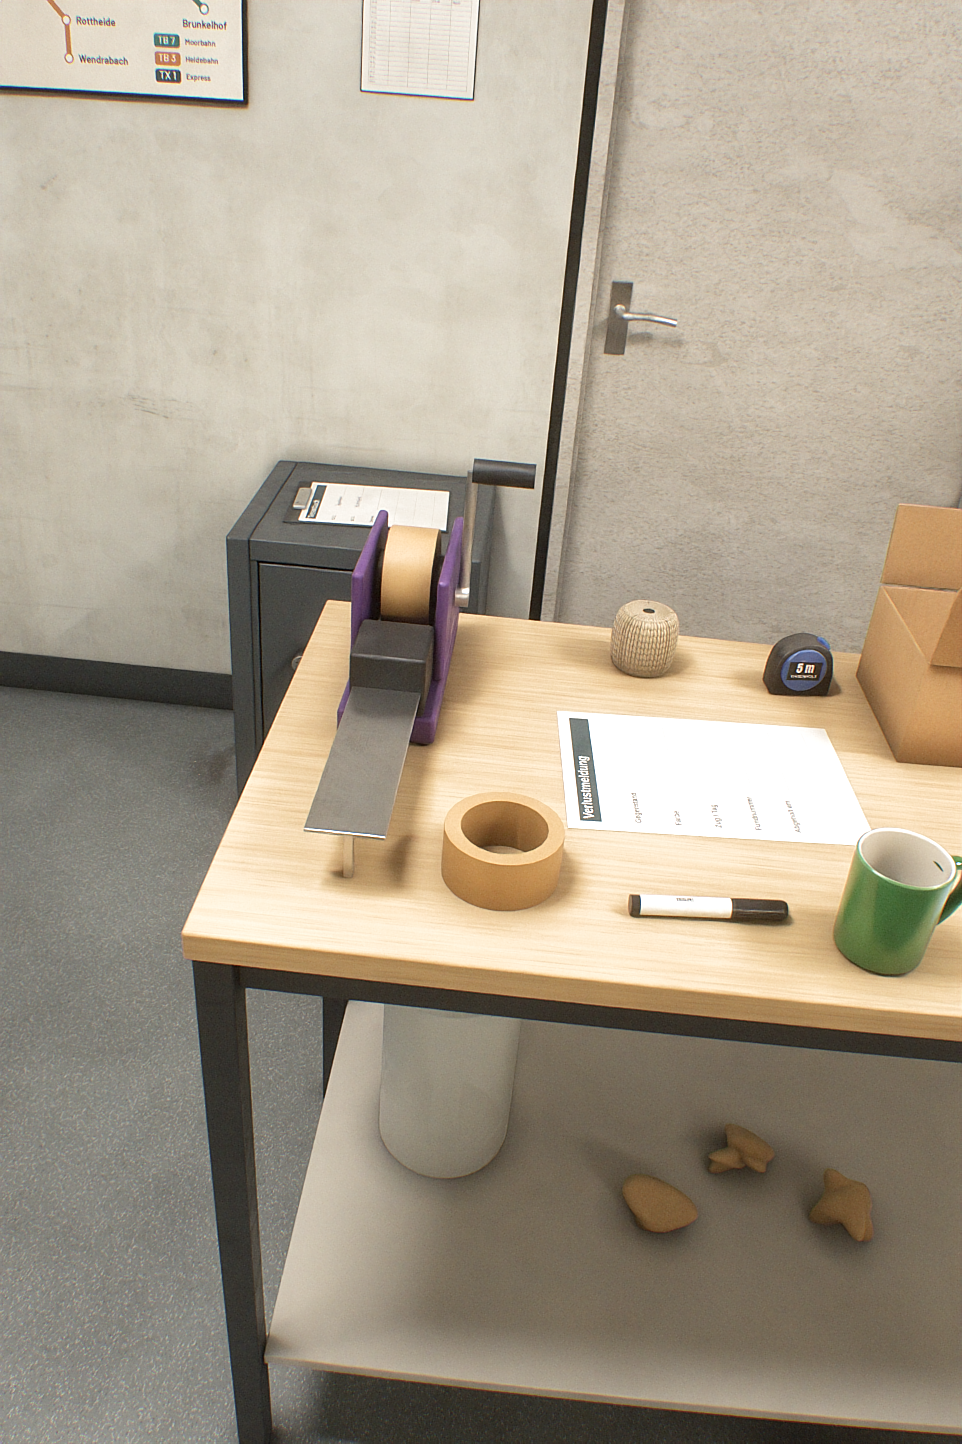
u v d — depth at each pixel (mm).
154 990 2038
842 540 2604
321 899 963
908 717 1189
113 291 2345
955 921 997
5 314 2385
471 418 2429
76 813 2454
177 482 2555
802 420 2469
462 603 1243
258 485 2545
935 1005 907
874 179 2209
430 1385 1477
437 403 2418
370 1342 1301
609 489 2585
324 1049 1803
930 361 2381
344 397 2426
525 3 2020
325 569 2155
